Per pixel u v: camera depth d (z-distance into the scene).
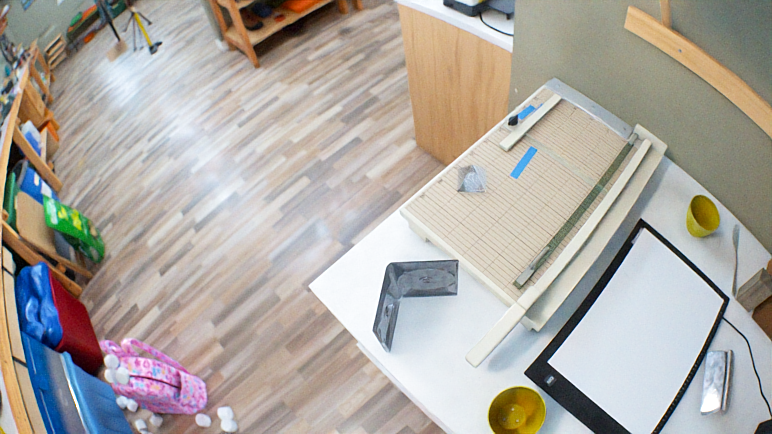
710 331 0.648
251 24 2.660
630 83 0.872
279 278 1.860
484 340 0.643
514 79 1.224
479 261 0.756
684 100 0.755
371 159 2.165
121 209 2.230
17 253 1.464
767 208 0.667
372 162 2.154
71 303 1.673
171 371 1.380
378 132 2.262
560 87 0.968
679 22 0.627
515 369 0.701
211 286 1.871
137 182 2.334
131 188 2.314
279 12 2.820
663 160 0.903
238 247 1.973
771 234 0.684
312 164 2.195
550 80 1.086
